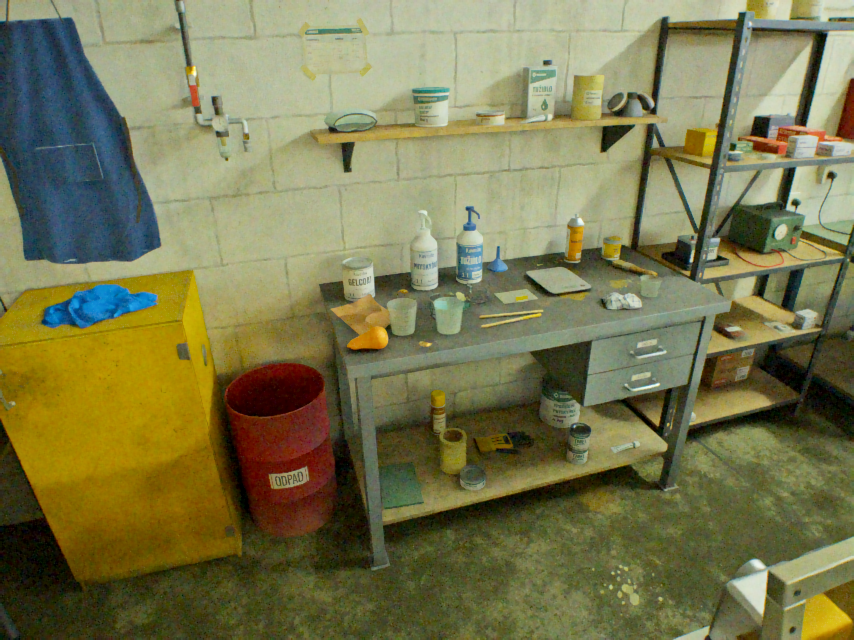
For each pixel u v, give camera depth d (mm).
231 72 1746
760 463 2424
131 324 1576
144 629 1778
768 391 2719
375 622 1798
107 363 1568
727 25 1828
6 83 1530
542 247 2362
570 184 2272
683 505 2220
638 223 2413
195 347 1759
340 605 1857
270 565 2010
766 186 2578
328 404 2387
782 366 3148
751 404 2626
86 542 1801
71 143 1627
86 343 1527
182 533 1898
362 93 1890
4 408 1497
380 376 1659
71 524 1756
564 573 1950
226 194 1902
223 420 2156
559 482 2364
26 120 1572
